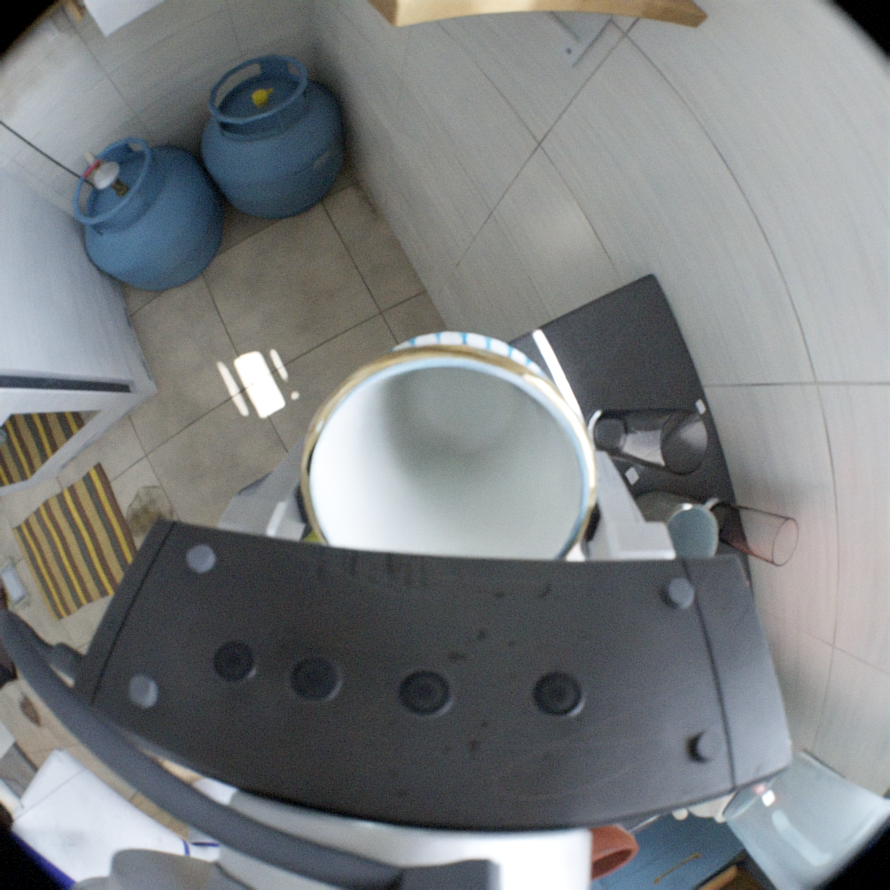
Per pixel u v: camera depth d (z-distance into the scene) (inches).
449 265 34.74
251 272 42.52
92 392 26.78
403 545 5.32
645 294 13.86
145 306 40.44
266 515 3.92
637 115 9.76
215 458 43.41
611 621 2.75
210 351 42.45
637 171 11.56
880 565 7.93
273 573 3.07
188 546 3.20
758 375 11.53
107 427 37.89
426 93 19.88
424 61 17.45
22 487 29.83
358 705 2.29
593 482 4.03
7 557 37.52
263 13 20.78
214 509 43.74
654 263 13.71
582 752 2.00
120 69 16.82
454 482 6.68
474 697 2.35
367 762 1.98
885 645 7.55
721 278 11.05
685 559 3.14
